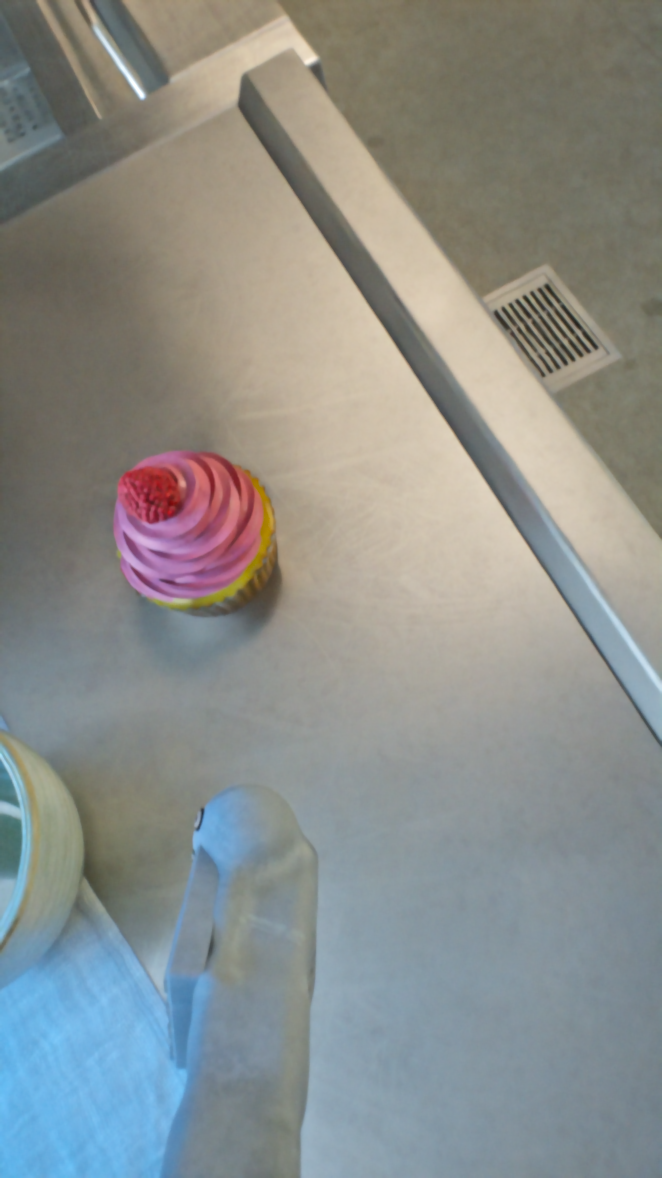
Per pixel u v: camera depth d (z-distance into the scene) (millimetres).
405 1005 291
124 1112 296
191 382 409
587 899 292
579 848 299
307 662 344
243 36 497
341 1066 289
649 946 283
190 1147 107
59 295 447
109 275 445
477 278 1440
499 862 302
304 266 421
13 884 327
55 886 281
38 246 464
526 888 297
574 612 330
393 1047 288
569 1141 268
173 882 323
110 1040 306
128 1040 304
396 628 342
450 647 335
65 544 389
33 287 453
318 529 366
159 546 317
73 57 554
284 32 491
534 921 293
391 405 381
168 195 458
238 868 148
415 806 315
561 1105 272
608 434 1285
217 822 152
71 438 411
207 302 425
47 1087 304
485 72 1611
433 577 347
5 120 702
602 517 326
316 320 407
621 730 310
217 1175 104
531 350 1368
